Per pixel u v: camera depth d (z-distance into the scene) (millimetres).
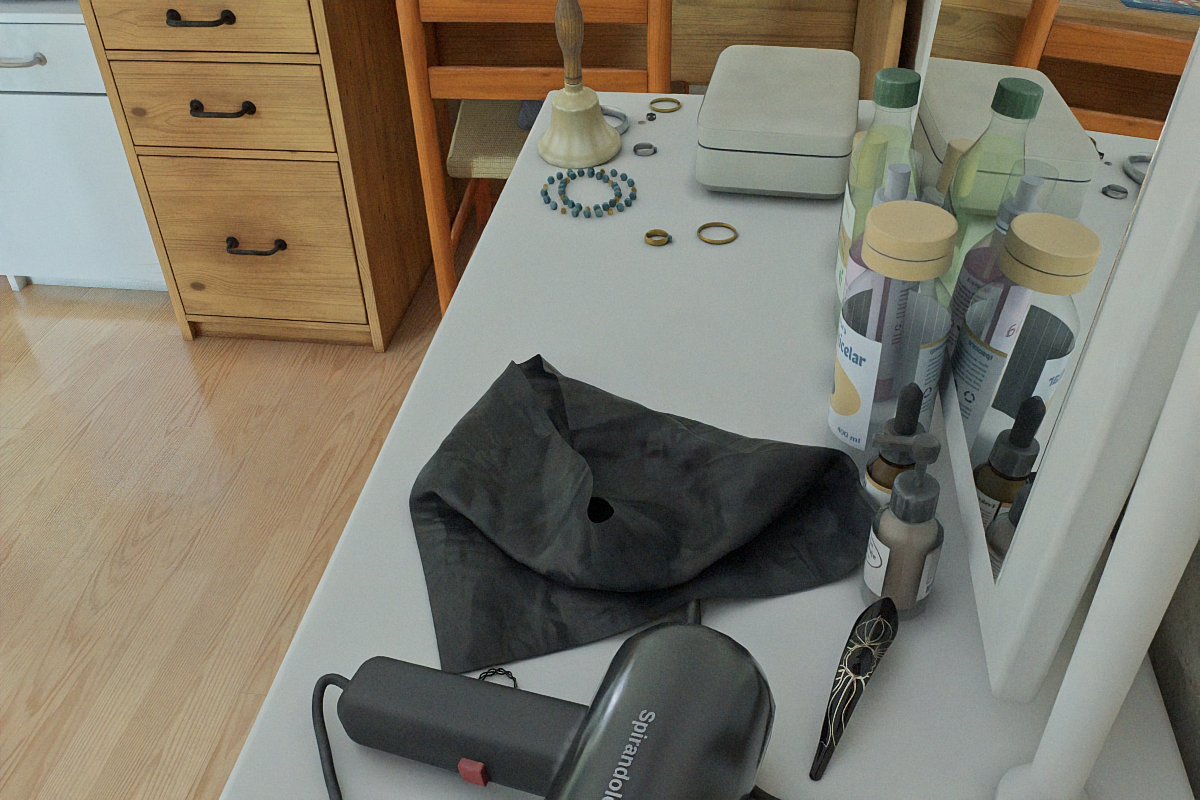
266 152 1877
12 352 2152
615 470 655
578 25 949
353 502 1774
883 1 1686
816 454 630
